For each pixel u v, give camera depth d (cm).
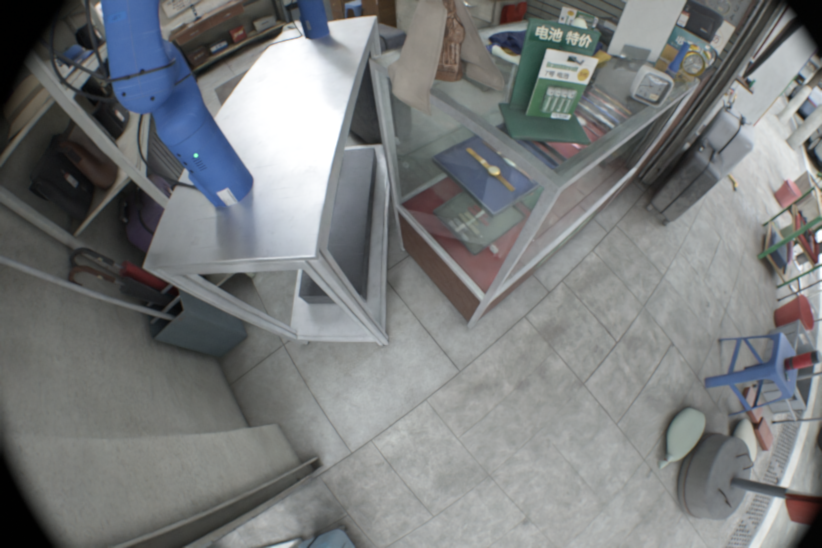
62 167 42.0
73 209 48.9
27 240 32.9
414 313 129.8
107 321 60.2
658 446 99.1
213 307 107.0
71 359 39.1
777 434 85.9
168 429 63.0
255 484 68.1
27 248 32.6
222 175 40.1
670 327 122.8
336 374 119.1
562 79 32.9
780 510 61.3
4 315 21.1
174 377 81.7
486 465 103.0
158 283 85.4
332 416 111.8
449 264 97.3
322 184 47.1
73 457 21.2
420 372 119.3
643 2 41.2
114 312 65.6
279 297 133.7
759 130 235.0
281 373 118.9
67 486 16.7
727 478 70.1
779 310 114.5
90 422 36.2
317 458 103.0
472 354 122.0
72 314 45.4
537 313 128.7
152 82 20.4
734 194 166.1
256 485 68.2
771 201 167.6
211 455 60.4
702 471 78.1
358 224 119.6
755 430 89.5
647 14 44.7
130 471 32.3
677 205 130.0
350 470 102.7
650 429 103.1
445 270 106.3
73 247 52.5
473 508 95.5
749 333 116.8
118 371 55.6
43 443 16.5
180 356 92.9
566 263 138.7
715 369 110.9
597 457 100.7
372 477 101.6
